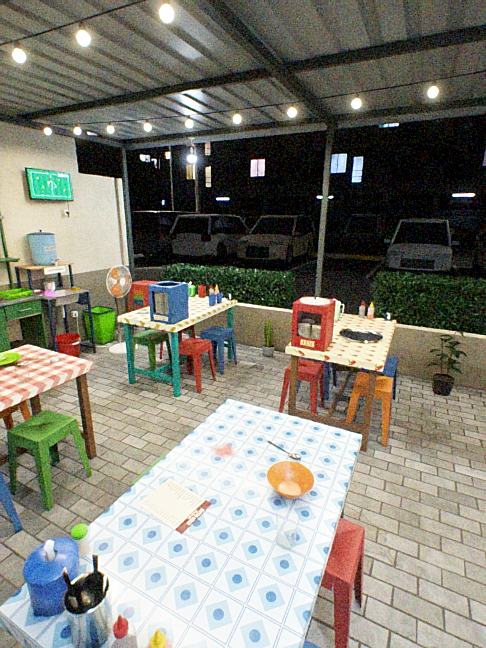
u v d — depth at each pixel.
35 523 1.987
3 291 3.620
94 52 2.253
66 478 2.330
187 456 1.435
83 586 0.834
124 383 3.658
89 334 4.789
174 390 3.373
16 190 3.799
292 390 2.772
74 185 4.407
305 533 1.091
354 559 1.318
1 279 3.791
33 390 1.999
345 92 2.927
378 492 2.238
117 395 3.415
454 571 1.740
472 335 3.554
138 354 4.423
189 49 2.200
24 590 0.917
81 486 2.263
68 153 4.275
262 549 1.037
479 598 1.617
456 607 1.580
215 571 0.971
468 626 1.507
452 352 3.348
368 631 1.485
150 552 1.024
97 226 4.803
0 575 1.702
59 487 2.253
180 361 3.862
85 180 4.536
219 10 1.583
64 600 0.772
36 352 2.502
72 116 3.721
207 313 3.583
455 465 2.490
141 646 0.800
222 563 0.994
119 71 2.546
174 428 2.892
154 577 0.953
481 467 2.473
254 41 1.898
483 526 1.997
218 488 1.268
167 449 2.631
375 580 1.695
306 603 0.893
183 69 2.500
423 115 3.316
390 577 1.709
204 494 1.240
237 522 1.128
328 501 1.215
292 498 1.201
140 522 1.124
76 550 0.899
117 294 4.320
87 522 1.999
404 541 1.901
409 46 2.052
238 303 4.770
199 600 0.898
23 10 1.828
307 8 1.756
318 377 2.929
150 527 1.106
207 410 3.165
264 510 1.175
